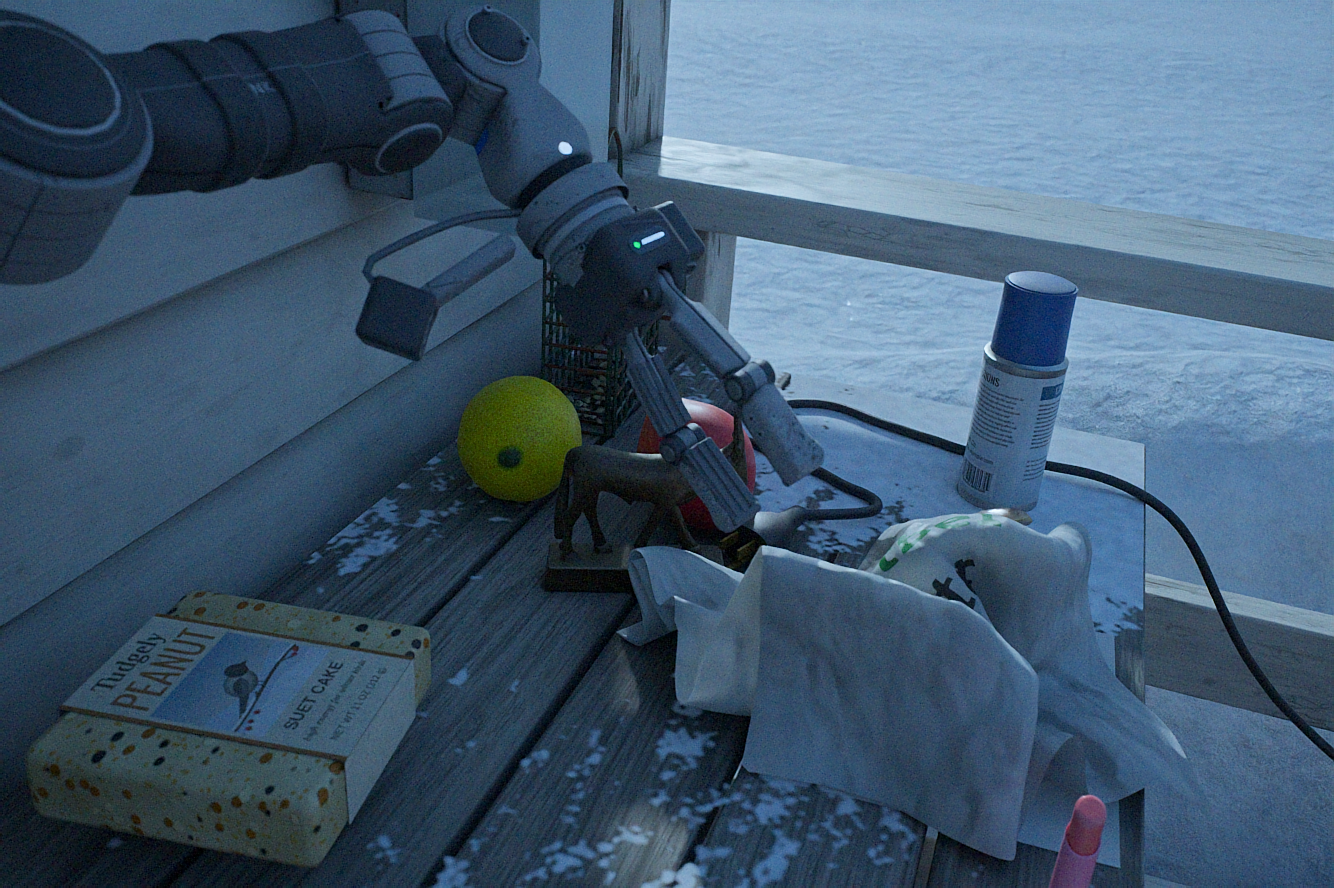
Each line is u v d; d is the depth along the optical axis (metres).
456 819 0.496
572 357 0.946
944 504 0.778
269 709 0.452
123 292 0.512
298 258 0.642
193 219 0.546
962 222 0.873
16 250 0.315
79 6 0.461
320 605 0.622
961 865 0.497
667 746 0.547
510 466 0.688
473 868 0.474
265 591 0.630
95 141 0.309
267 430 0.631
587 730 0.553
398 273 0.731
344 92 0.404
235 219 0.573
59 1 0.452
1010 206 0.927
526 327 0.925
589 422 0.836
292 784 0.418
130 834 0.474
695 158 0.983
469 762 0.527
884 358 1.619
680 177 0.922
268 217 0.595
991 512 0.683
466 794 0.510
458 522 0.708
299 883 0.460
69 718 0.439
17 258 0.318
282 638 0.491
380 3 0.599
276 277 0.626
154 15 0.497
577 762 0.533
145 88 0.344
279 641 0.489
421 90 0.426
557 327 0.825
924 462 0.831
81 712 0.441
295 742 0.437
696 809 0.513
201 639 0.486
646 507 0.743
